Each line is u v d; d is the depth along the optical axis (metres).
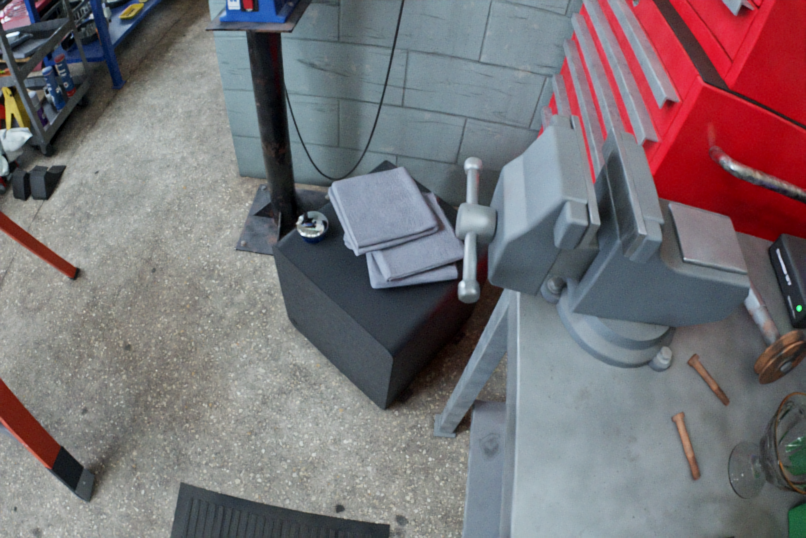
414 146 1.564
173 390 1.283
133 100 1.995
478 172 0.475
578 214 0.335
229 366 1.350
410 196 1.119
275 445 1.239
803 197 0.542
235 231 1.620
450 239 1.091
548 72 1.263
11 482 1.001
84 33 1.934
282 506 1.146
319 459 1.233
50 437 0.949
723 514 0.379
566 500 0.391
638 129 0.666
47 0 2.021
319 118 1.506
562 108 1.103
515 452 0.417
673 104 0.597
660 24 0.630
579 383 0.459
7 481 0.998
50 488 1.032
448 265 1.081
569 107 1.110
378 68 1.330
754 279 0.563
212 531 1.073
